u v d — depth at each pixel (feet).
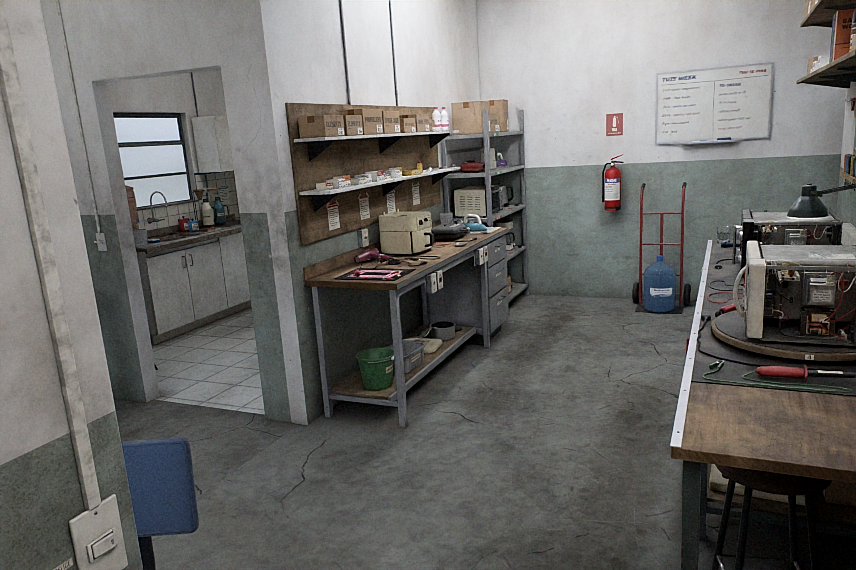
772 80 18.247
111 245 14.307
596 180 20.797
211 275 21.150
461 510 9.897
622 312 19.695
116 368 15.149
